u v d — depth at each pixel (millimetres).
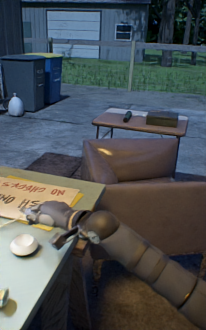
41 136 4071
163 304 1544
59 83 6125
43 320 959
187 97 7289
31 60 4820
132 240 548
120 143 1854
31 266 733
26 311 610
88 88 8116
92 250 1411
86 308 1221
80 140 3978
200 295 496
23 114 5162
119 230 566
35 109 5293
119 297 1579
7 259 753
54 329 952
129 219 1349
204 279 1717
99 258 1437
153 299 1573
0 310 609
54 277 727
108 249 559
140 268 532
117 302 1548
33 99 5163
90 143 1823
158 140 1916
